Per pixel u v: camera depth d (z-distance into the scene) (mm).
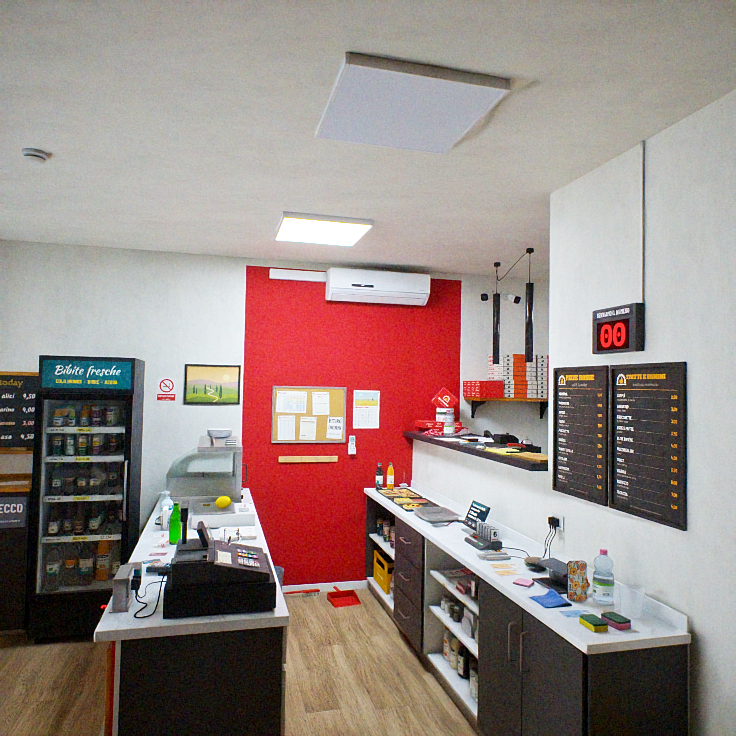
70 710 3168
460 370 5467
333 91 2072
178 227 4066
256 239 4358
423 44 1843
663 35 1774
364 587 5163
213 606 2200
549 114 2294
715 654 2092
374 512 5144
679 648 2169
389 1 1641
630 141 2528
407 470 5305
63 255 4628
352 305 5219
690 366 2238
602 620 2201
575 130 2431
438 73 1970
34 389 4539
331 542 5107
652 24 1722
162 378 4786
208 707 2147
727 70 1959
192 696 2134
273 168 2922
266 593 2251
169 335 4814
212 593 2201
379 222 3844
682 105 2203
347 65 1899
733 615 2025
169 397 4795
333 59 1938
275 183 3139
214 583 2223
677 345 2304
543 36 1790
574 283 2980
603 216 2770
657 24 1722
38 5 1691
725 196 2105
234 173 3003
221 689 2160
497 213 3597
